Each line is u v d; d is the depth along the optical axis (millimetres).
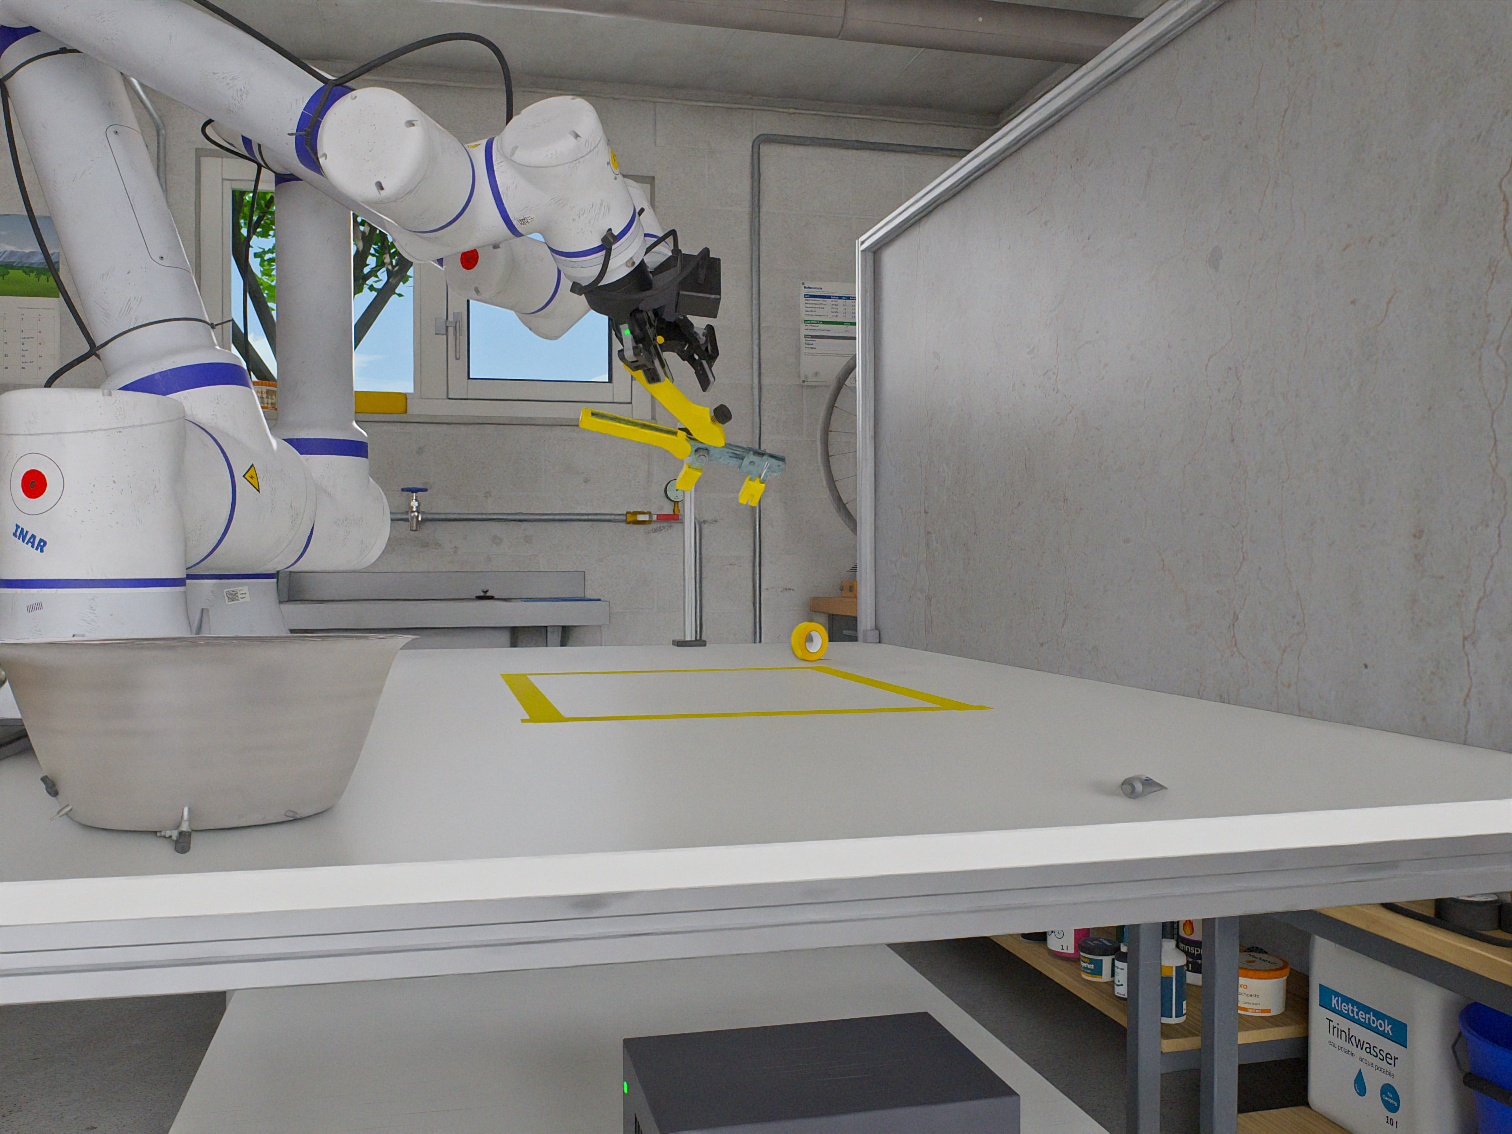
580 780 1000
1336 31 1322
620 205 1310
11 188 3230
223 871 701
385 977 729
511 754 1138
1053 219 1944
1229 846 843
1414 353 1222
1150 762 1077
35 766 1068
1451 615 1179
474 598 3498
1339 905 874
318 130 1165
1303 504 1384
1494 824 892
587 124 1243
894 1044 1395
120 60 1216
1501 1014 1685
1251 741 1199
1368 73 1277
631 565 3617
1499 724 1125
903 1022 1462
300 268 1999
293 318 2001
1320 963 1925
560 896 752
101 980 694
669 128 3634
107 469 1132
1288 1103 2323
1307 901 868
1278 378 1424
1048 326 1963
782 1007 2174
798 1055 1365
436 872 725
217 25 1201
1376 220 1270
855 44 3334
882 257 2692
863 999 2212
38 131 1354
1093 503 1832
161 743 754
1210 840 839
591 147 1250
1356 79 1295
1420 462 1216
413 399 3548
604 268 1324
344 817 853
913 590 2530
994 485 2159
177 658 740
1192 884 859
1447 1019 1718
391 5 3082
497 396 3596
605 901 758
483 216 1279
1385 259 1259
